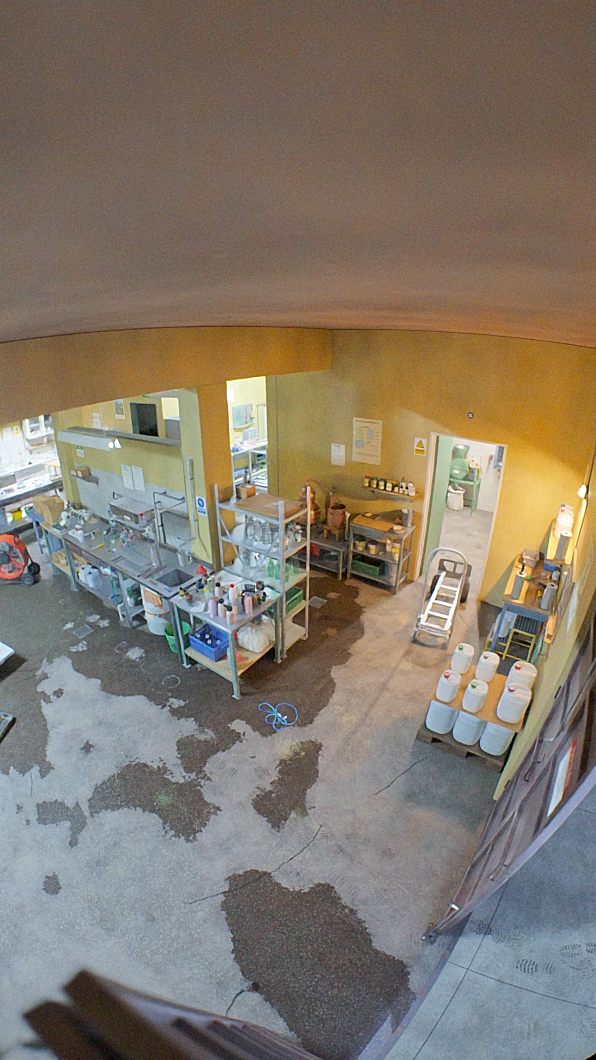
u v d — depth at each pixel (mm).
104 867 2248
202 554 4469
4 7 73
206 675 4161
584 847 2030
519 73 136
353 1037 1187
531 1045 860
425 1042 1080
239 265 887
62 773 2968
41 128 203
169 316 2220
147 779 2999
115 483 5381
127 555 4519
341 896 2096
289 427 6137
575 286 773
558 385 3716
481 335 4050
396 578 5306
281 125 253
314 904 2057
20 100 159
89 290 1015
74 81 156
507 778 2496
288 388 5904
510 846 1514
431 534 5678
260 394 9950
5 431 8569
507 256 636
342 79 182
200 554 4492
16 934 1634
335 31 131
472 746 2995
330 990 1494
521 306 1332
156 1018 292
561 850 2073
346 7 109
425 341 4476
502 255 636
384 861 2306
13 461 8914
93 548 4898
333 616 5035
